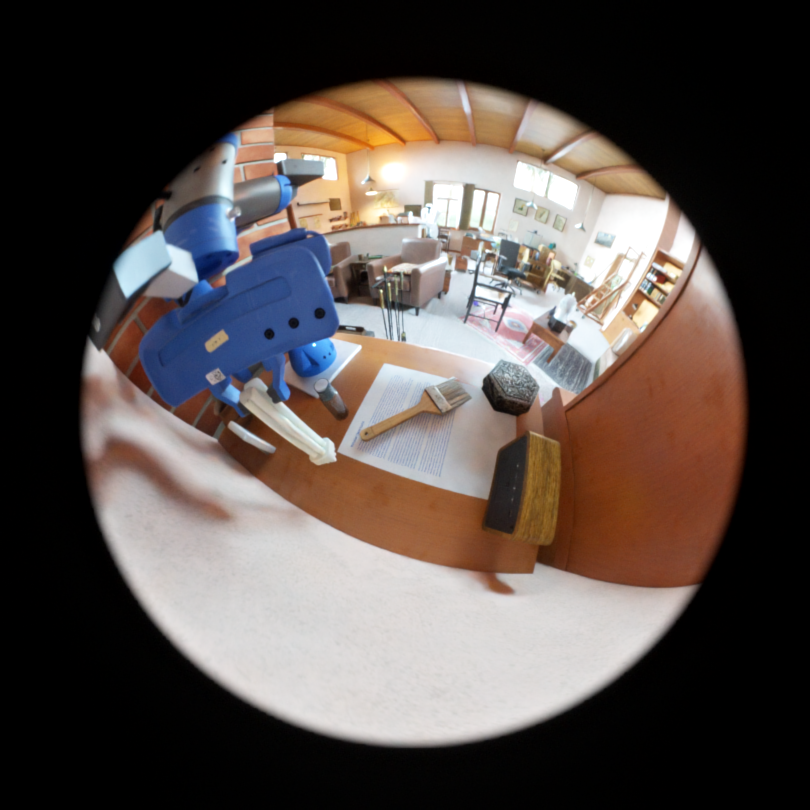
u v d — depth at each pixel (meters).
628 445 0.146
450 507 0.246
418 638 0.051
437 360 0.408
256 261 0.056
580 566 0.142
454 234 4.123
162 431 0.084
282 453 0.280
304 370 0.347
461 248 4.219
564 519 0.235
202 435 0.224
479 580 0.158
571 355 1.702
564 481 0.279
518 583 0.145
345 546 0.174
